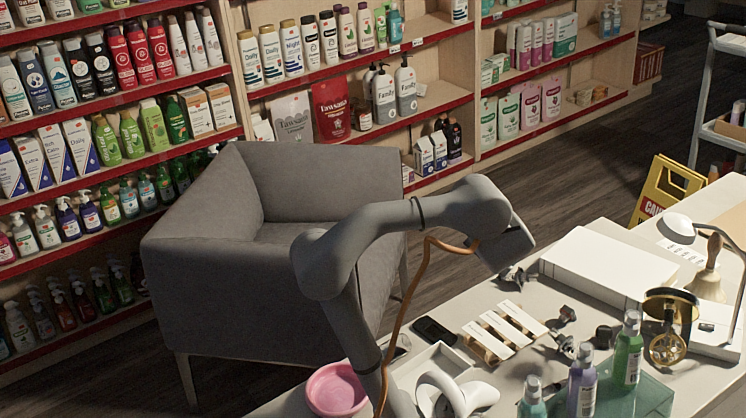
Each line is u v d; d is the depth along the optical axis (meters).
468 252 0.874
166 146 2.612
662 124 4.040
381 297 2.278
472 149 3.612
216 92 2.645
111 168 2.511
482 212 0.859
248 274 2.026
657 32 5.370
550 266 1.488
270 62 2.732
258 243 2.029
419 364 1.301
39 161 2.368
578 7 4.079
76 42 2.298
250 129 2.763
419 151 3.420
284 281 2.008
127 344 2.768
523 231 0.904
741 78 4.504
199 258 2.041
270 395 2.472
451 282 2.934
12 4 2.385
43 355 2.621
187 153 2.752
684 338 1.321
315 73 2.848
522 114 3.783
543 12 3.923
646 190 2.569
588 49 3.826
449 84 3.559
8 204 2.344
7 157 2.306
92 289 2.896
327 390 1.263
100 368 2.664
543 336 1.351
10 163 2.318
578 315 1.395
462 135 3.643
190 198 2.285
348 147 2.511
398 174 2.504
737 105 2.708
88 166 2.470
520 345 1.300
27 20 2.190
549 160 3.780
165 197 2.688
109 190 2.827
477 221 0.863
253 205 2.465
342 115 3.045
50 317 2.679
